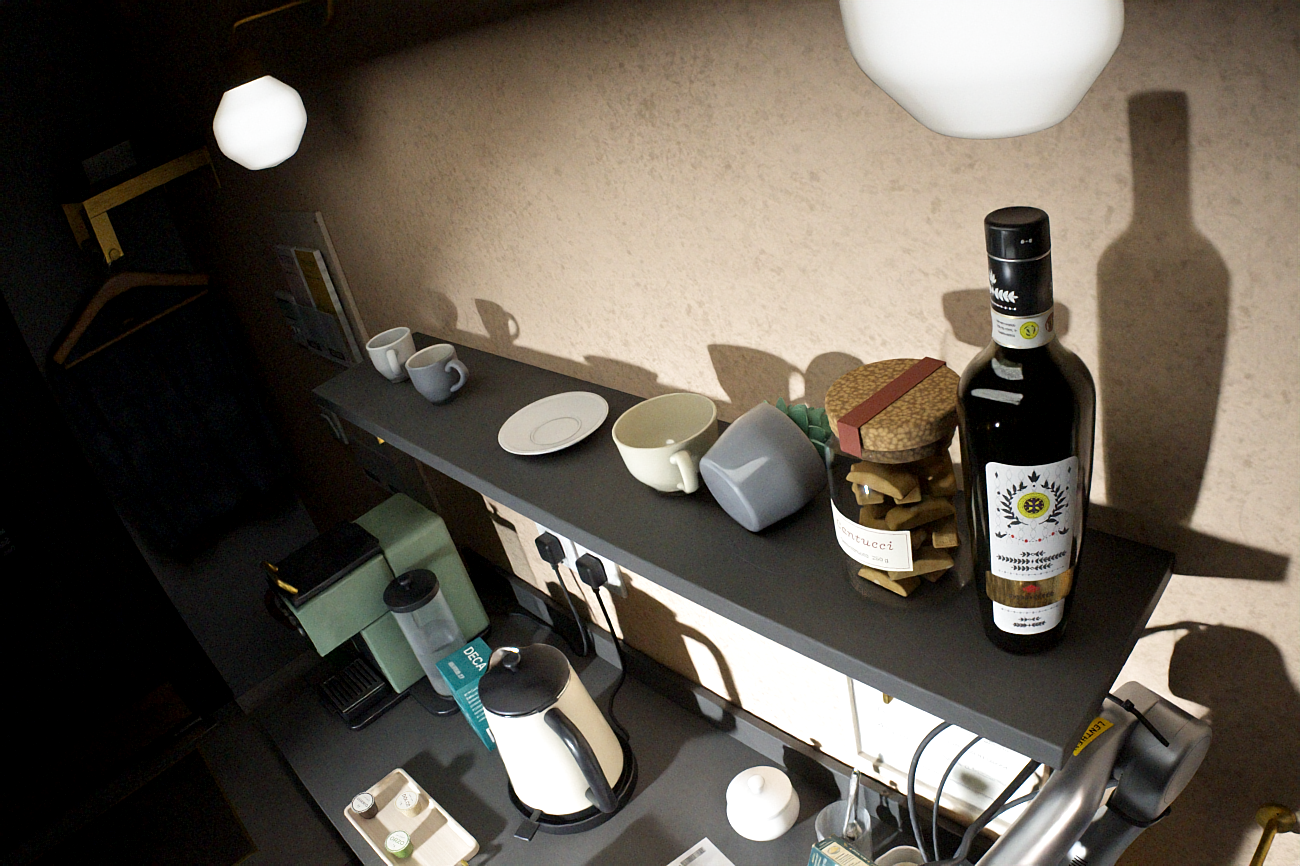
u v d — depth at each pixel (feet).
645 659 3.992
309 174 4.184
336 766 4.022
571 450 2.725
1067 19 0.869
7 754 7.268
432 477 5.038
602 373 3.049
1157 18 1.204
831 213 1.961
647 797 3.507
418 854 3.431
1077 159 1.453
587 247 2.734
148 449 6.664
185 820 7.488
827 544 2.034
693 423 2.455
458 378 3.245
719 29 1.908
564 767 3.298
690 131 2.151
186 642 8.597
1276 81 1.105
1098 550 1.759
